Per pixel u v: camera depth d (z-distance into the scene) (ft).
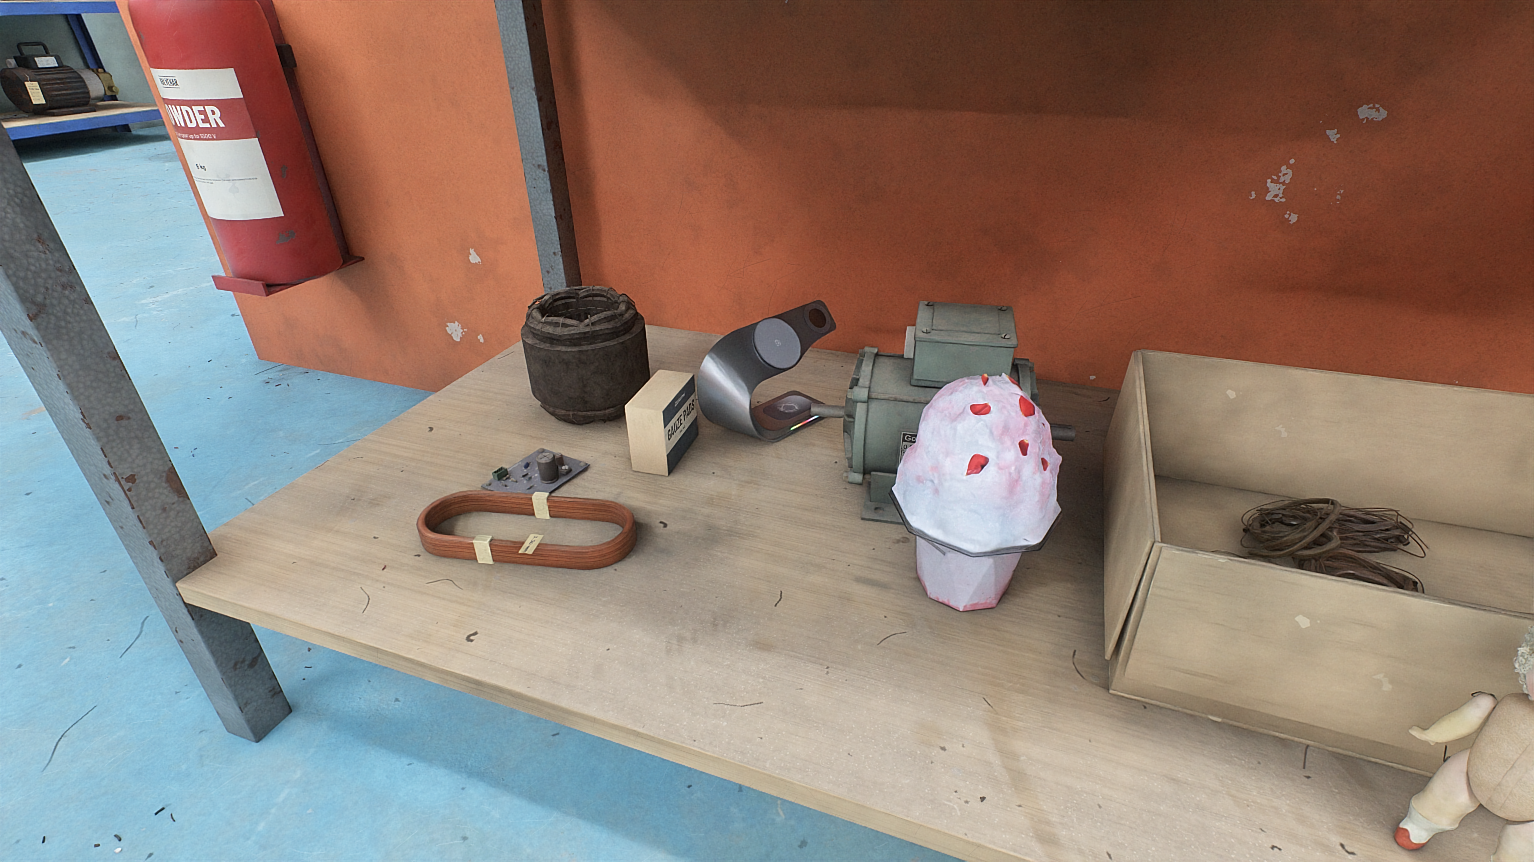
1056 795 1.518
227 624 2.263
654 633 1.907
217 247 4.557
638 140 3.286
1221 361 2.225
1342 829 1.458
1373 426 2.168
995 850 1.432
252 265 3.700
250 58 3.371
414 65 3.498
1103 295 2.920
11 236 1.657
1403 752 1.542
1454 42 2.256
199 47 3.246
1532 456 2.071
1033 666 1.801
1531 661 1.179
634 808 2.215
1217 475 2.388
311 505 2.403
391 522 2.320
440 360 4.359
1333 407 2.180
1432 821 1.392
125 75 12.554
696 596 2.019
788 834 2.142
